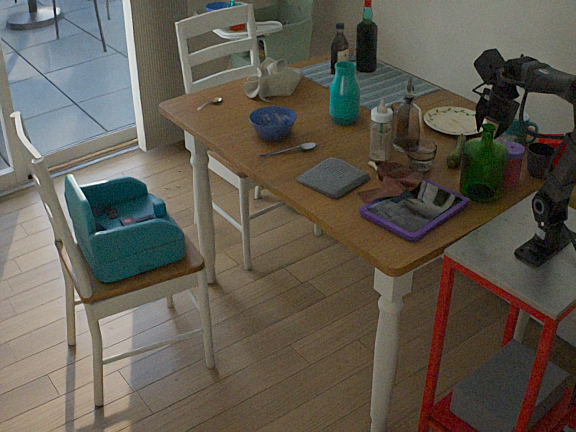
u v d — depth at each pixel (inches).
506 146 77.33
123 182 92.85
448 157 81.67
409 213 73.20
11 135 134.19
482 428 75.57
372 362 98.34
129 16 132.97
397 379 95.45
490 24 111.72
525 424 66.52
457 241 68.37
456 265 66.89
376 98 98.37
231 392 94.21
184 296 111.12
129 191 93.90
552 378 77.18
